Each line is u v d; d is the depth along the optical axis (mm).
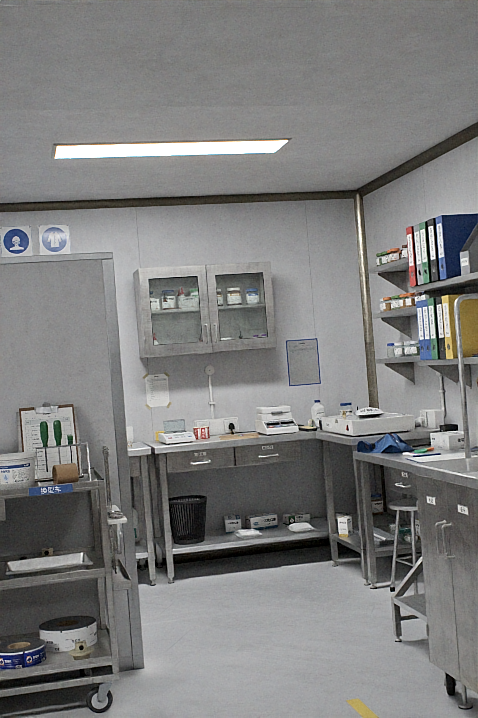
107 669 3720
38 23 3084
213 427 6357
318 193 6655
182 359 6446
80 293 4167
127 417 6358
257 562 6225
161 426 6407
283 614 4909
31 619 4097
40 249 6251
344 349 6697
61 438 3840
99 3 2956
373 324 6677
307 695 3707
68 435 3821
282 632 4588
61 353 4145
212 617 4957
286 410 6134
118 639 4176
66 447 4039
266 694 3753
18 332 4107
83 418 4160
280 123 4636
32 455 3677
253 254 6566
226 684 3906
